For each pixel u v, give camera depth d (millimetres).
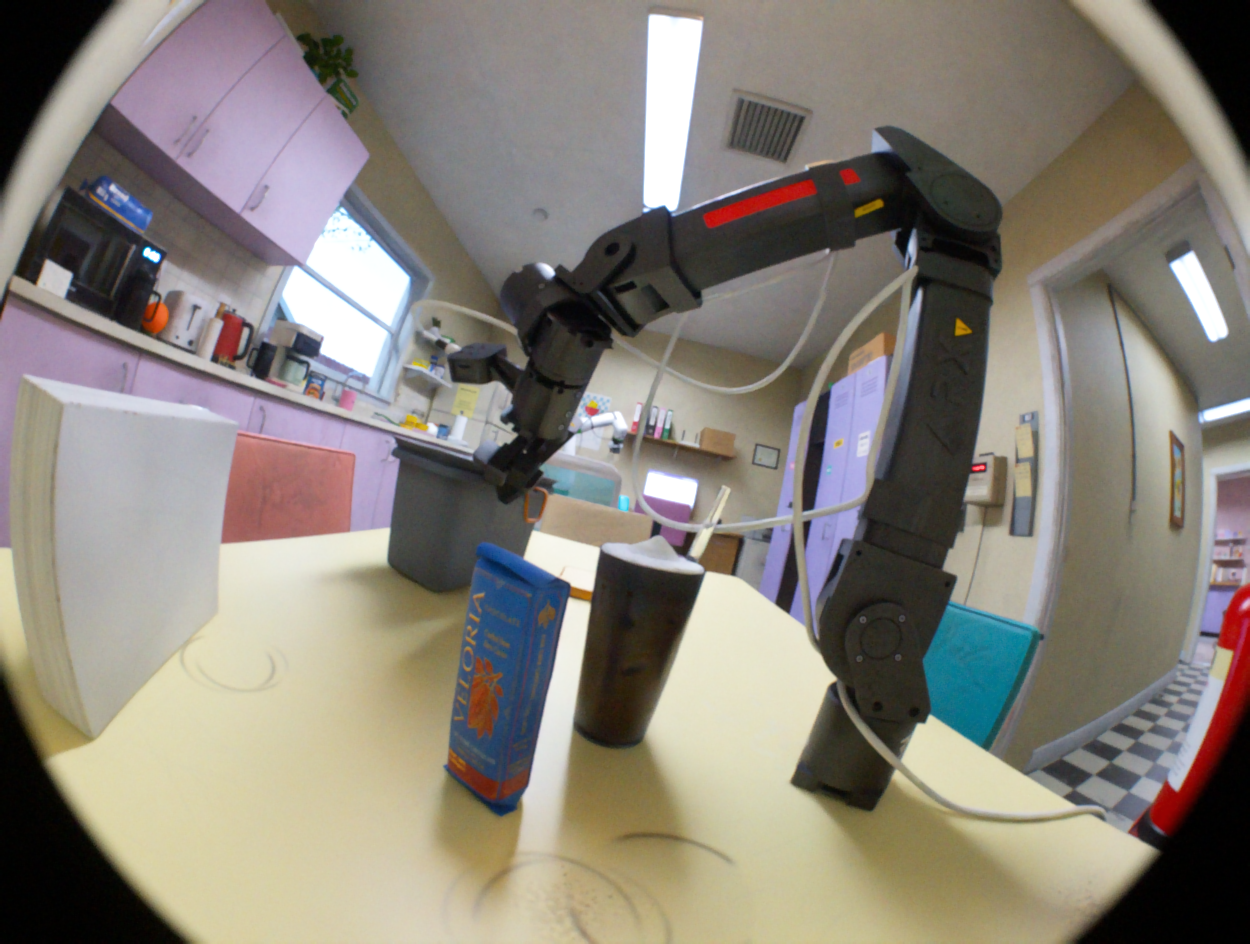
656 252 255
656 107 1349
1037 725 671
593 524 1398
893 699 129
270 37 480
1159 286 700
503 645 118
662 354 4022
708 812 128
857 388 1879
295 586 223
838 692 170
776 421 3904
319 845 51
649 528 1446
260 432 980
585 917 61
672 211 2064
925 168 172
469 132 1685
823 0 674
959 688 339
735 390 362
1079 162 588
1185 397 871
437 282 2817
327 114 974
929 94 852
